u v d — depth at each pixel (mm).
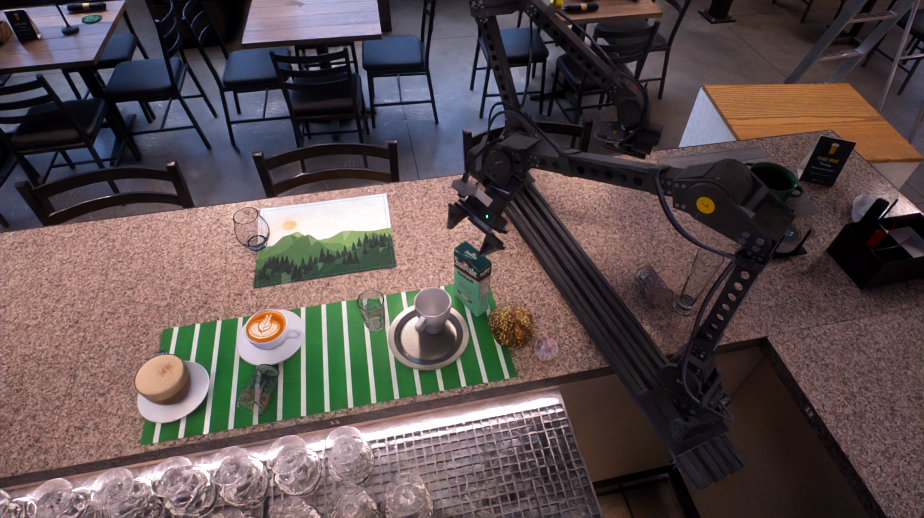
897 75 4264
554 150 940
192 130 3574
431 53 4335
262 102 3814
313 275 1367
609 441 1679
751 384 1508
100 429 1084
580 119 3740
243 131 3575
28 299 1300
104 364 1184
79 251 1408
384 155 1809
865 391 1174
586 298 1319
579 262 1384
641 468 1982
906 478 1046
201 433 1082
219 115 3697
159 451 1065
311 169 3320
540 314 1299
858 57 3355
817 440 1284
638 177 854
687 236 764
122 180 3221
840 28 3018
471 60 4269
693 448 1047
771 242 697
